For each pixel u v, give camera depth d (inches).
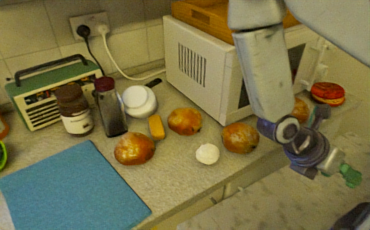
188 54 32.25
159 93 38.23
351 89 44.57
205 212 22.38
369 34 10.68
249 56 13.45
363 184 24.67
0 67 31.65
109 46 37.72
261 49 13.32
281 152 33.36
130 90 31.86
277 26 13.26
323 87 36.91
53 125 32.77
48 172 26.86
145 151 27.43
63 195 24.88
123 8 35.87
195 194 25.35
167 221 27.00
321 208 22.73
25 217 23.06
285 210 22.57
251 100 15.37
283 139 15.76
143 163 27.95
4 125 30.82
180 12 31.88
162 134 29.83
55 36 33.11
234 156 29.04
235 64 26.73
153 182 26.34
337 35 11.26
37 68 29.50
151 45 41.42
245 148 28.57
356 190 24.15
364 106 43.87
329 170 17.31
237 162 28.39
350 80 44.13
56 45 33.76
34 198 24.57
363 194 23.83
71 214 23.40
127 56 40.17
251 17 12.67
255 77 13.96
